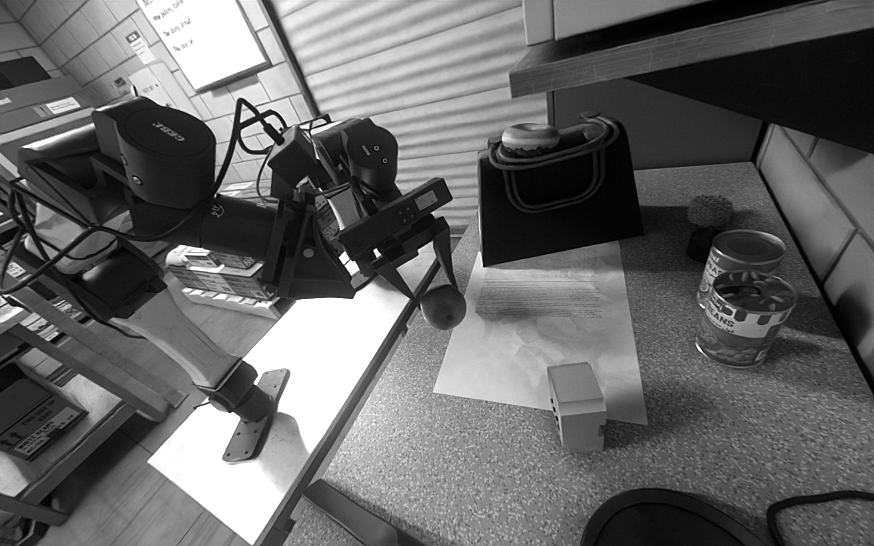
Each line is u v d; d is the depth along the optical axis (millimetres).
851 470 327
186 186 250
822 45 335
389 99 2058
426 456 453
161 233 283
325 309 910
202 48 2417
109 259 449
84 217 262
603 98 799
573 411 346
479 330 598
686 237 630
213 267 2423
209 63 2484
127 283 445
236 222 300
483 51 1669
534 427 443
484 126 1919
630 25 373
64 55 3151
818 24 254
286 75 2294
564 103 840
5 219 2785
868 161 422
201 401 1952
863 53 328
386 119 2144
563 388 359
